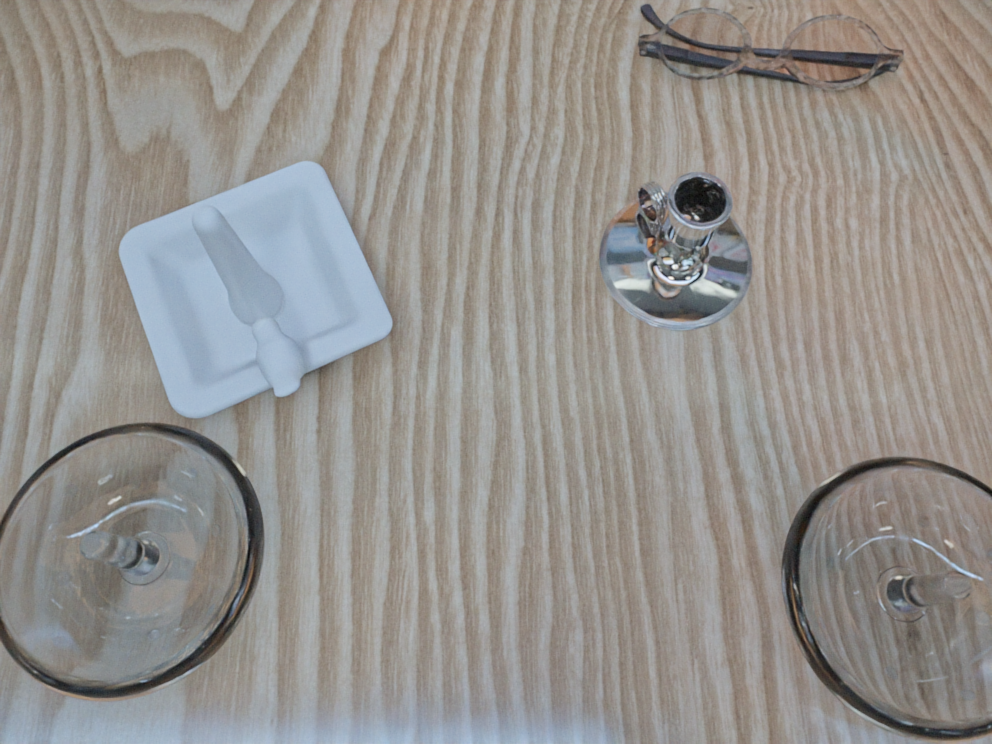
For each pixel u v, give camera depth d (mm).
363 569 342
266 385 345
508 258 393
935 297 387
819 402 368
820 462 359
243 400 368
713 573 342
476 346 377
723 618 335
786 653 331
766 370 374
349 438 362
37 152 414
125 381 371
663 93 428
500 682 327
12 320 381
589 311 384
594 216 402
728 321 382
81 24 443
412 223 400
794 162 413
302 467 357
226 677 327
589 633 333
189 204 404
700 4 449
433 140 417
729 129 420
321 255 376
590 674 328
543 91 428
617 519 350
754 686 326
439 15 446
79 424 364
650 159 413
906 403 368
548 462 358
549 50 437
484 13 446
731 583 340
